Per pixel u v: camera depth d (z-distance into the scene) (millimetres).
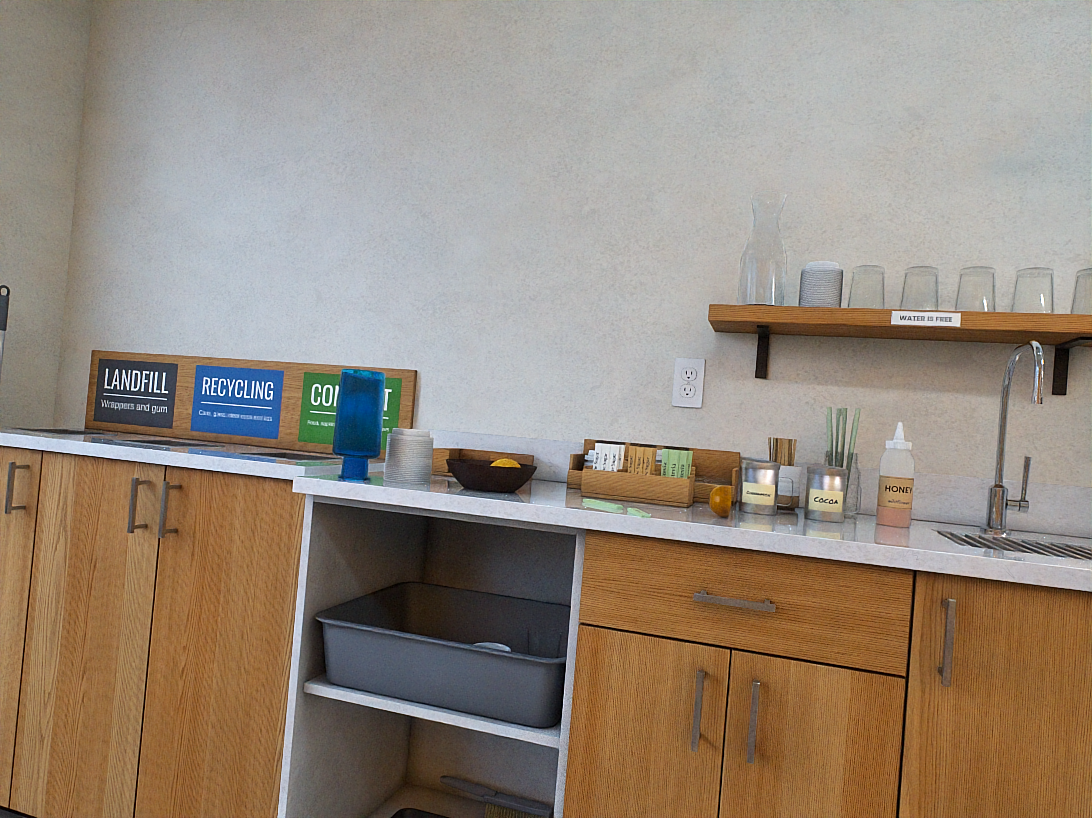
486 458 1804
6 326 2012
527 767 1776
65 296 2300
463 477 1375
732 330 1644
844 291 1616
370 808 1705
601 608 1209
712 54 1725
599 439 1768
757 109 1689
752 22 1700
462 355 1885
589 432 1776
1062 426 1482
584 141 1810
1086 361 1474
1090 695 1001
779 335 1653
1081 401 1474
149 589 1613
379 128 1986
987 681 1038
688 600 1167
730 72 1711
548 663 1275
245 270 2099
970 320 1385
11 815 1788
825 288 1500
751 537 1123
